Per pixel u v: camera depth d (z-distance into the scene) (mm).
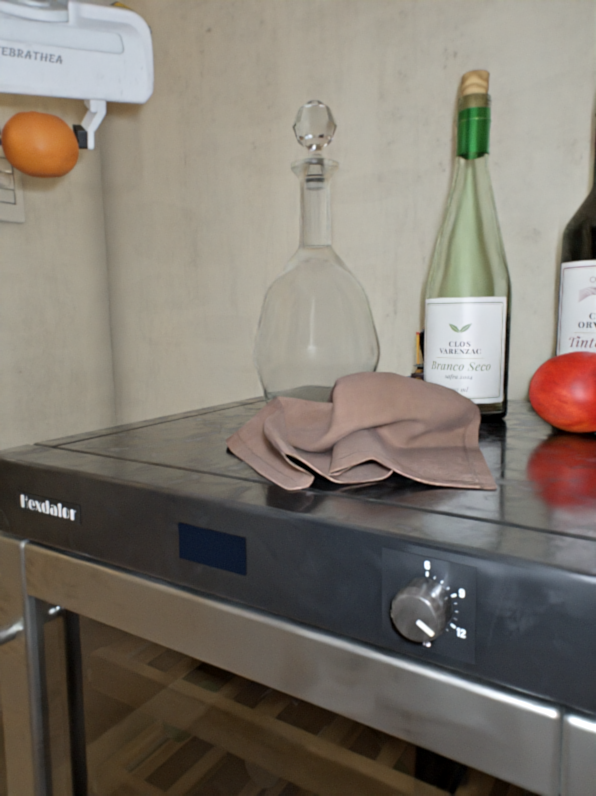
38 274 1010
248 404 700
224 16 922
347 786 387
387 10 789
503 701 271
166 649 558
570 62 687
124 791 511
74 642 519
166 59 991
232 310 983
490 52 729
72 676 520
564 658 252
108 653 513
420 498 341
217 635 359
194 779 538
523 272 739
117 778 518
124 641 554
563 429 516
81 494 408
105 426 1147
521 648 261
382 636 297
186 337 1043
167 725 554
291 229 905
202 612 364
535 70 706
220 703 446
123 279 1107
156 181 1035
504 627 264
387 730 305
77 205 1065
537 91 708
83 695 532
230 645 355
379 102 809
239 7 906
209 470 407
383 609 294
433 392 447
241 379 991
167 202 1028
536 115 711
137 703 488
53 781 498
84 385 1101
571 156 697
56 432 1058
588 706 249
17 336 985
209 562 352
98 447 482
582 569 247
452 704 284
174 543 367
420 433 449
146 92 567
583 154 690
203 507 350
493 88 732
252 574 337
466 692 279
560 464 413
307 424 470
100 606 415
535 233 726
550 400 498
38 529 439
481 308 546
